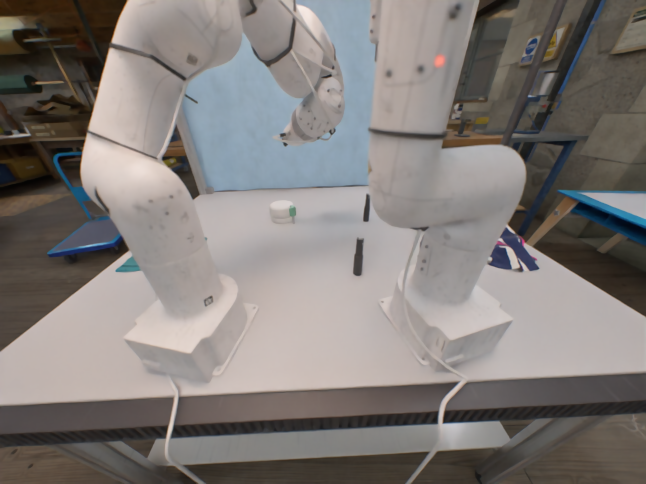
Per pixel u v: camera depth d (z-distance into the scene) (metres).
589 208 1.453
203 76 0.792
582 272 1.552
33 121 3.197
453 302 0.295
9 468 0.772
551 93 1.859
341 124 0.884
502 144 0.568
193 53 0.225
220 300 0.321
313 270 0.497
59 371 0.317
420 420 0.280
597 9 1.558
